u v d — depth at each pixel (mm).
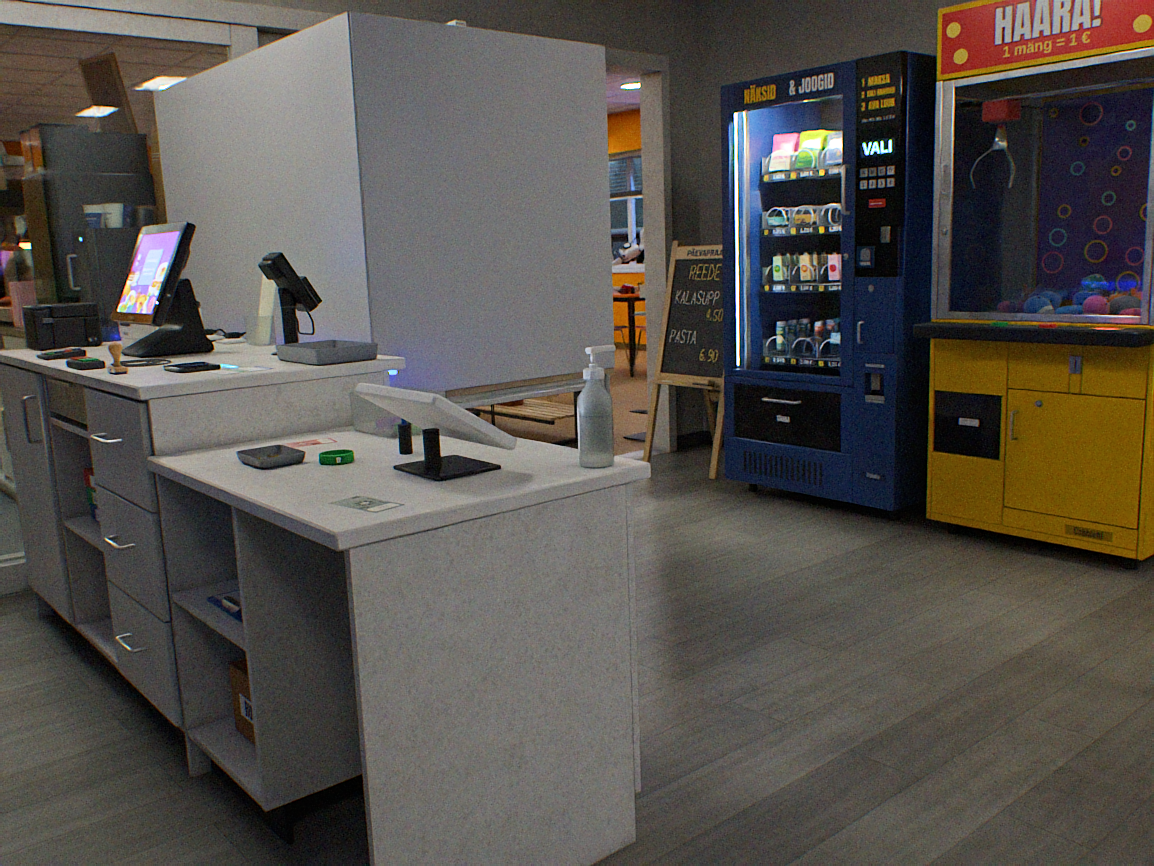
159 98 3720
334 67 2736
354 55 2667
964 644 2901
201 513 2262
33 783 2318
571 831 1886
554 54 3090
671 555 3845
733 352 4625
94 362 2552
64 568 2974
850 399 4159
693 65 5589
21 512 3309
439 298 2920
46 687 2850
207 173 3486
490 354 3059
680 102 5557
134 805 2207
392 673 1597
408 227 2829
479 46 2914
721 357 5084
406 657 1610
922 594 3320
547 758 1827
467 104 2909
